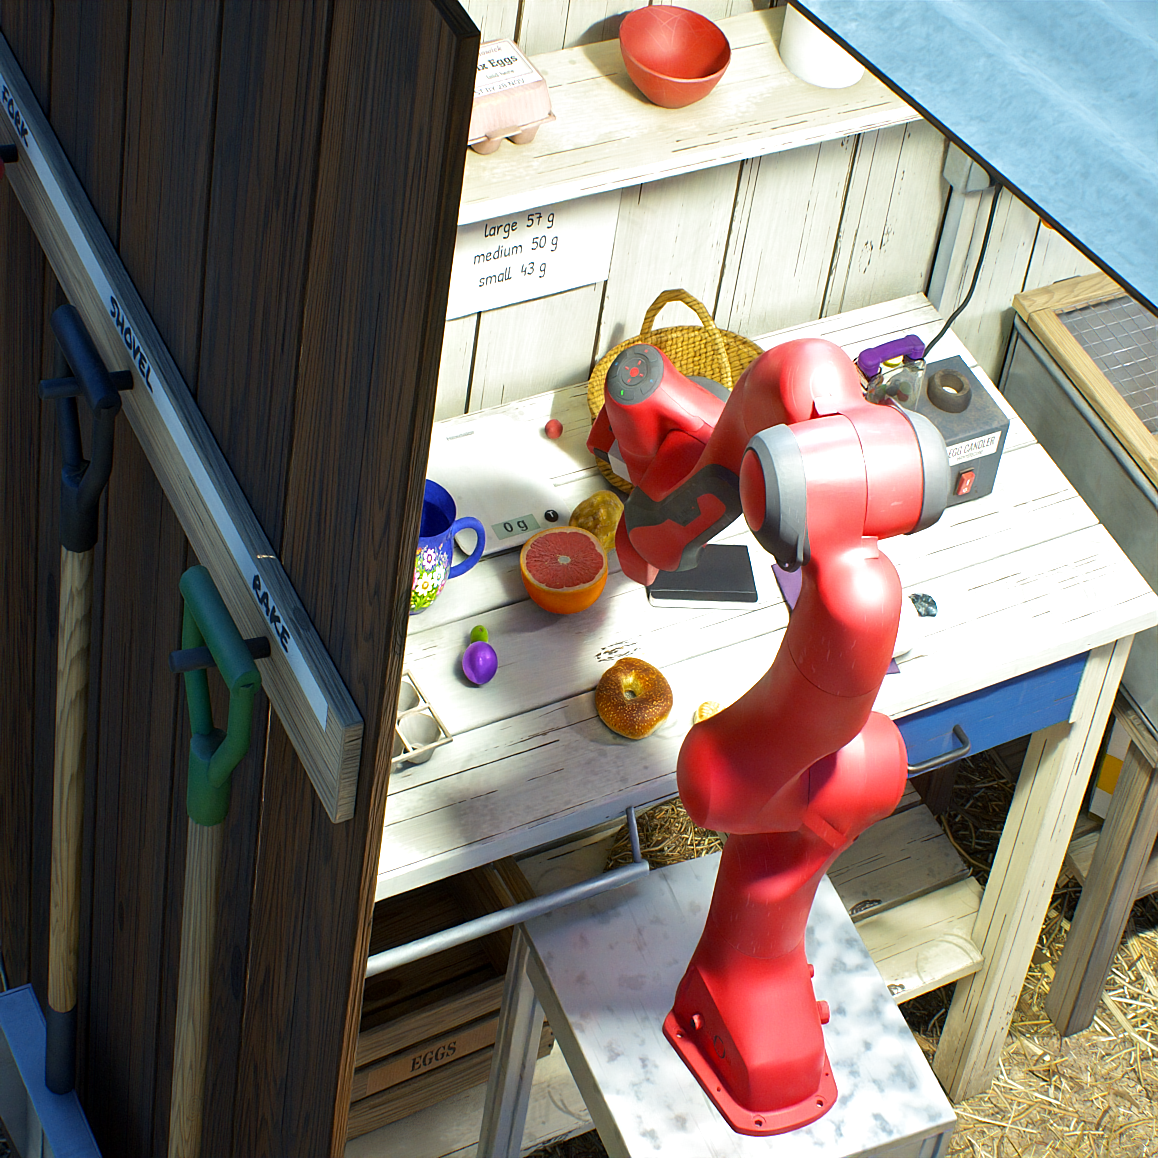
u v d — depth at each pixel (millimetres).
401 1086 3673
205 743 2507
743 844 3073
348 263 2214
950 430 3648
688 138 3343
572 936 3267
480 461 3605
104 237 2719
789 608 3548
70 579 2765
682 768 2972
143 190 2614
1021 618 3605
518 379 3751
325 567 2376
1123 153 1243
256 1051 2784
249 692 2399
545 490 3589
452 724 3323
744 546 3591
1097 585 3671
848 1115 3159
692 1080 3157
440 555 3374
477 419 3658
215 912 2622
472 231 3515
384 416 2206
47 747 3269
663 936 3290
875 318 3970
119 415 2799
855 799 2982
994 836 4590
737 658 3473
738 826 2970
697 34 3418
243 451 2501
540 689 3384
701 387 3171
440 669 3379
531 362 3745
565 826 3267
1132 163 1236
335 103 2180
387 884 3158
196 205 2496
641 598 3516
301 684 2414
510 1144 3488
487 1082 3777
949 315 4139
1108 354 4022
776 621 3528
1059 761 3809
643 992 3229
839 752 2973
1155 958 4469
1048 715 3694
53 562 3105
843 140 3812
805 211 3853
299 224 2290
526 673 3398
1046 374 4040
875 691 2853
